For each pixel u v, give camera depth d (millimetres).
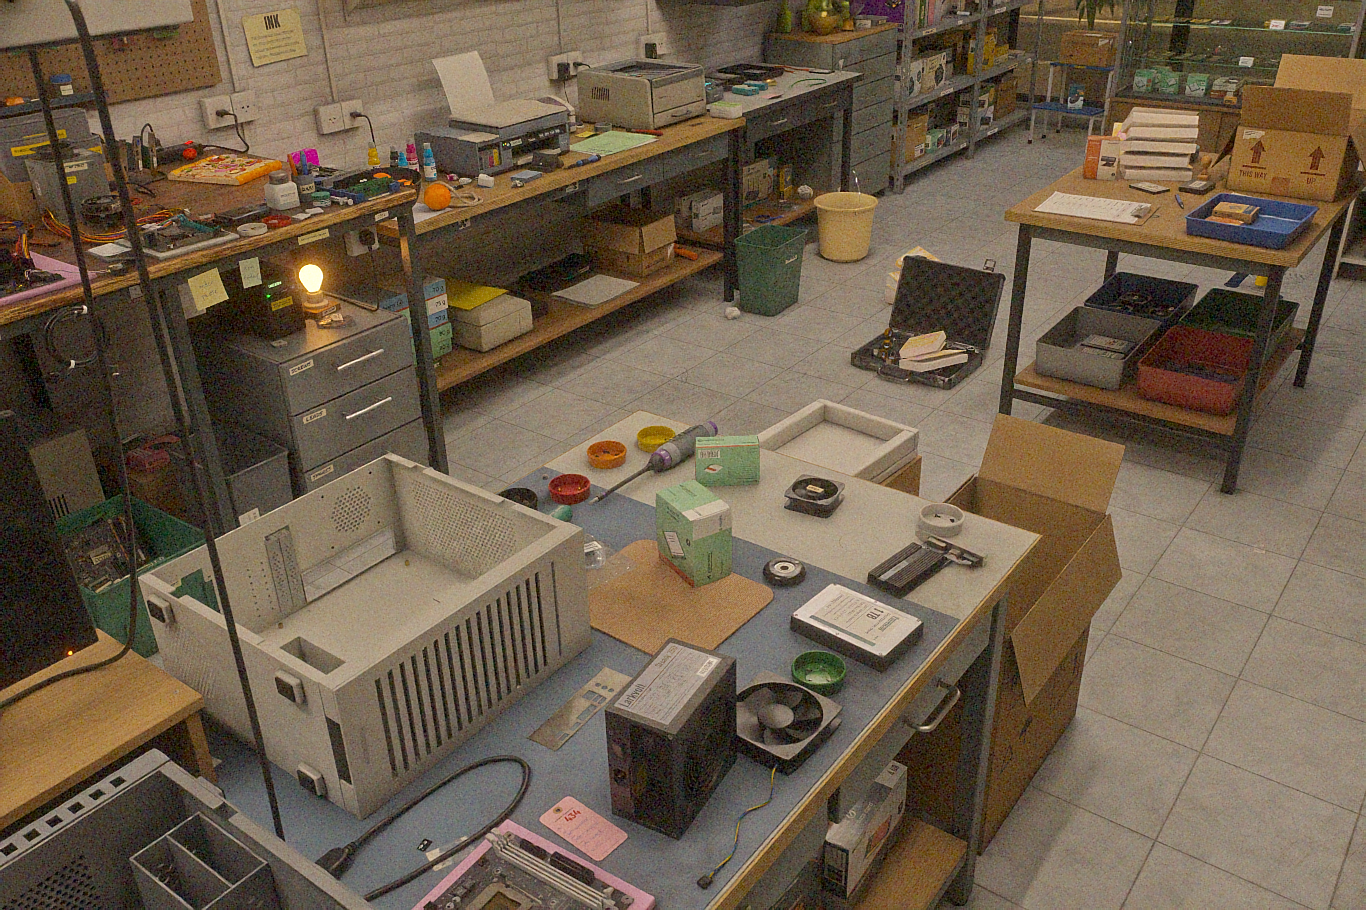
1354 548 3150
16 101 2994
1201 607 2928
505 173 3885
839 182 5817
